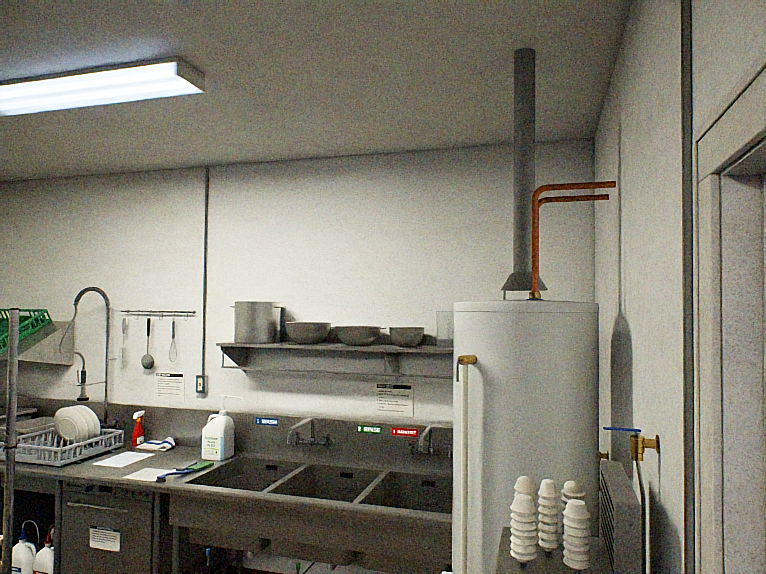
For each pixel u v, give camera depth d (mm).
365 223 3393
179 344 3748
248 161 3597
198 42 1977
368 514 2533
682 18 992
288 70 2204
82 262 4004
